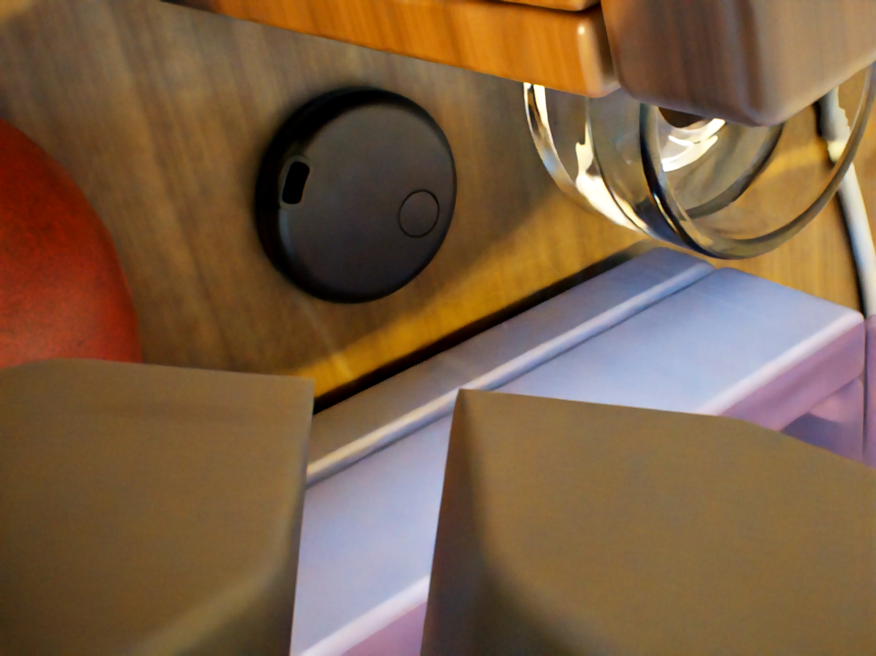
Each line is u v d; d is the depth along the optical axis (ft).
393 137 0.653
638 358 0.694
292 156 0.615
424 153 0.671
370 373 0.723
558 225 0.799
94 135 0.565
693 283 0.781
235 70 0.607
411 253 0.684
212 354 0.643
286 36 0.622
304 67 0.634
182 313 0.624
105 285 0.425
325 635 0.501
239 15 0.477
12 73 0.531
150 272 0.605
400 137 0.657
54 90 0.546
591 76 0.315
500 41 0.338
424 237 0.688
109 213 0.581
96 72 0.558
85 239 0.422
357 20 0.399
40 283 0.390
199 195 0.612
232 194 0.625
